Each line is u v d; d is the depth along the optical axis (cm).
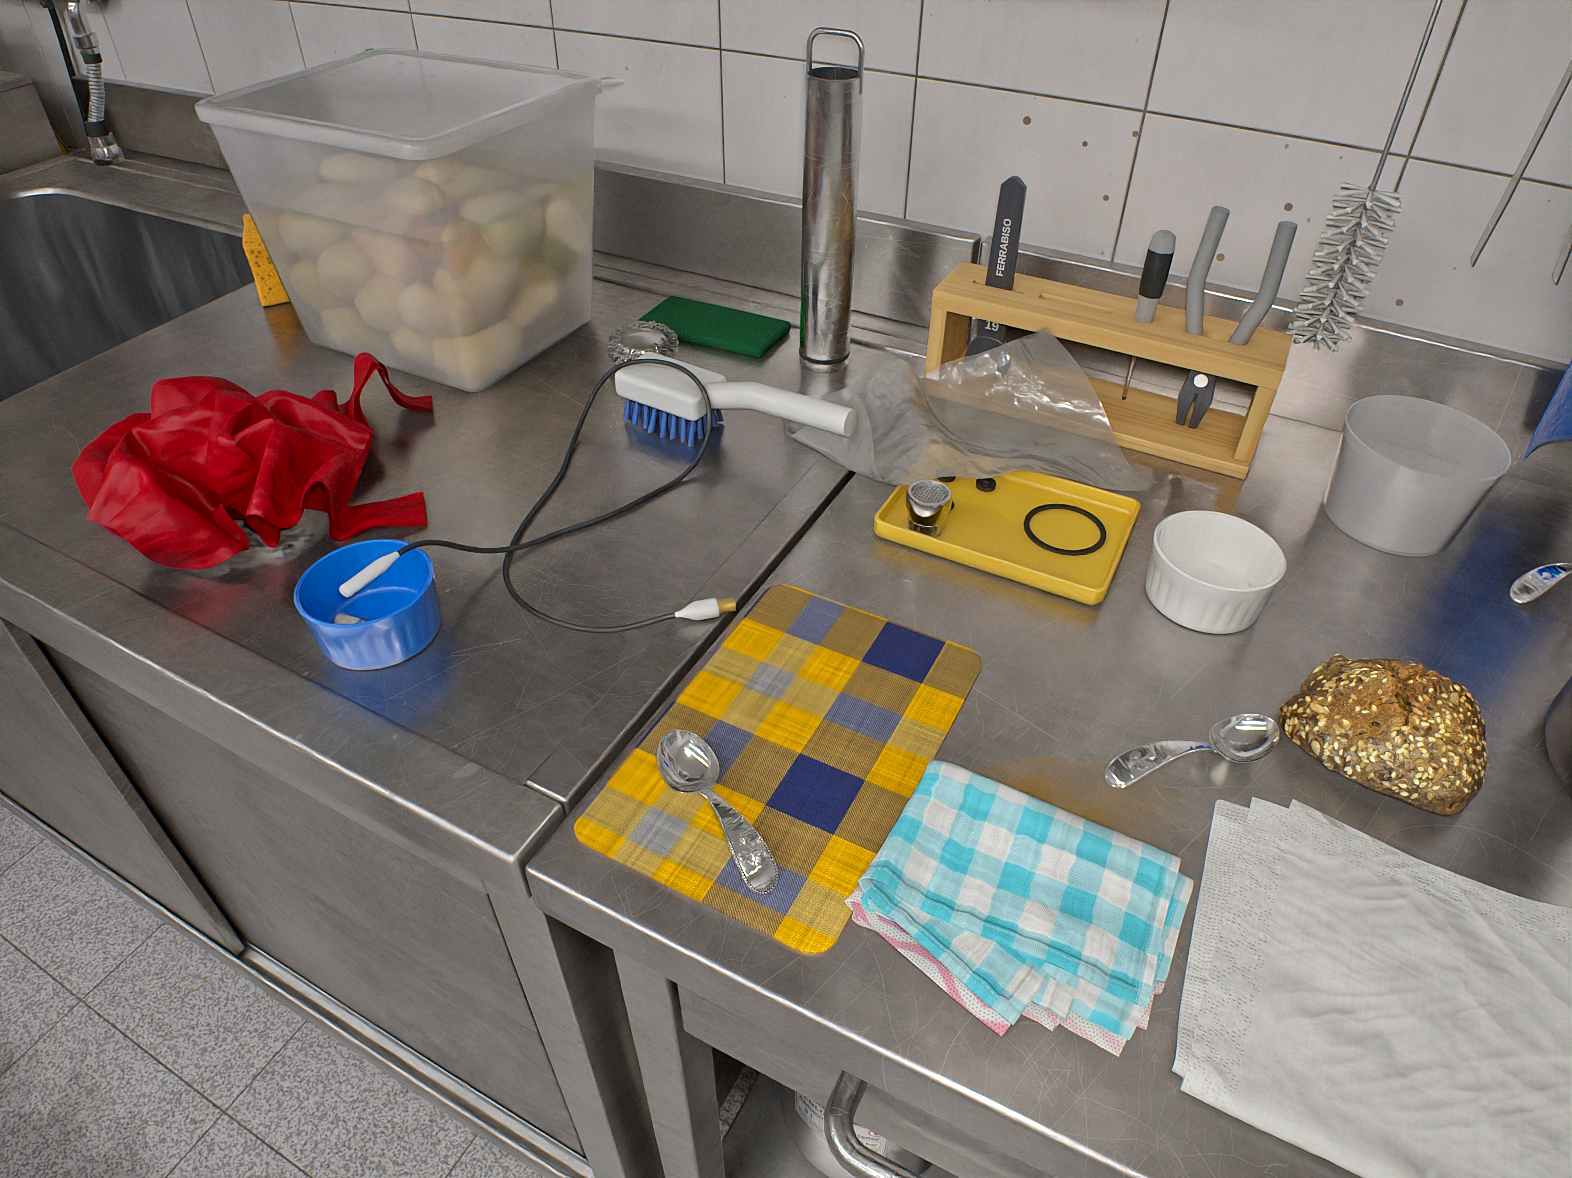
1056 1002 44.1
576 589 67.5
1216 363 74.3
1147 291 76.1
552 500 75.3
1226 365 74.0
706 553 70.6
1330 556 70.7
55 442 81.0
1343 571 69.5
